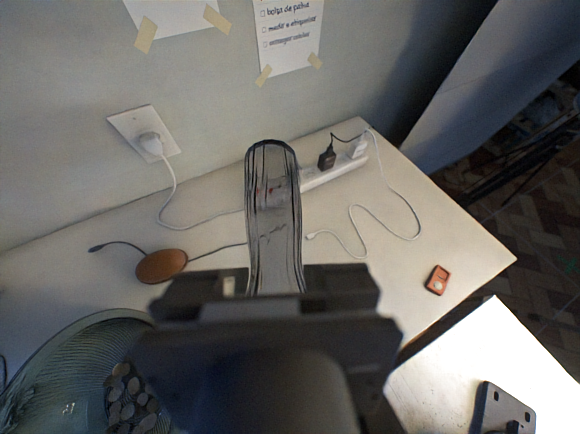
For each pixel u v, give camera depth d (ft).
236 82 1.317
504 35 1.643
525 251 3.906
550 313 3.366
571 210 4.350
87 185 1.389
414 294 1.279
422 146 2.833
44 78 0.895
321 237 1.478
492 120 3.483
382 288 1.299
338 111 2.013
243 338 0.214
